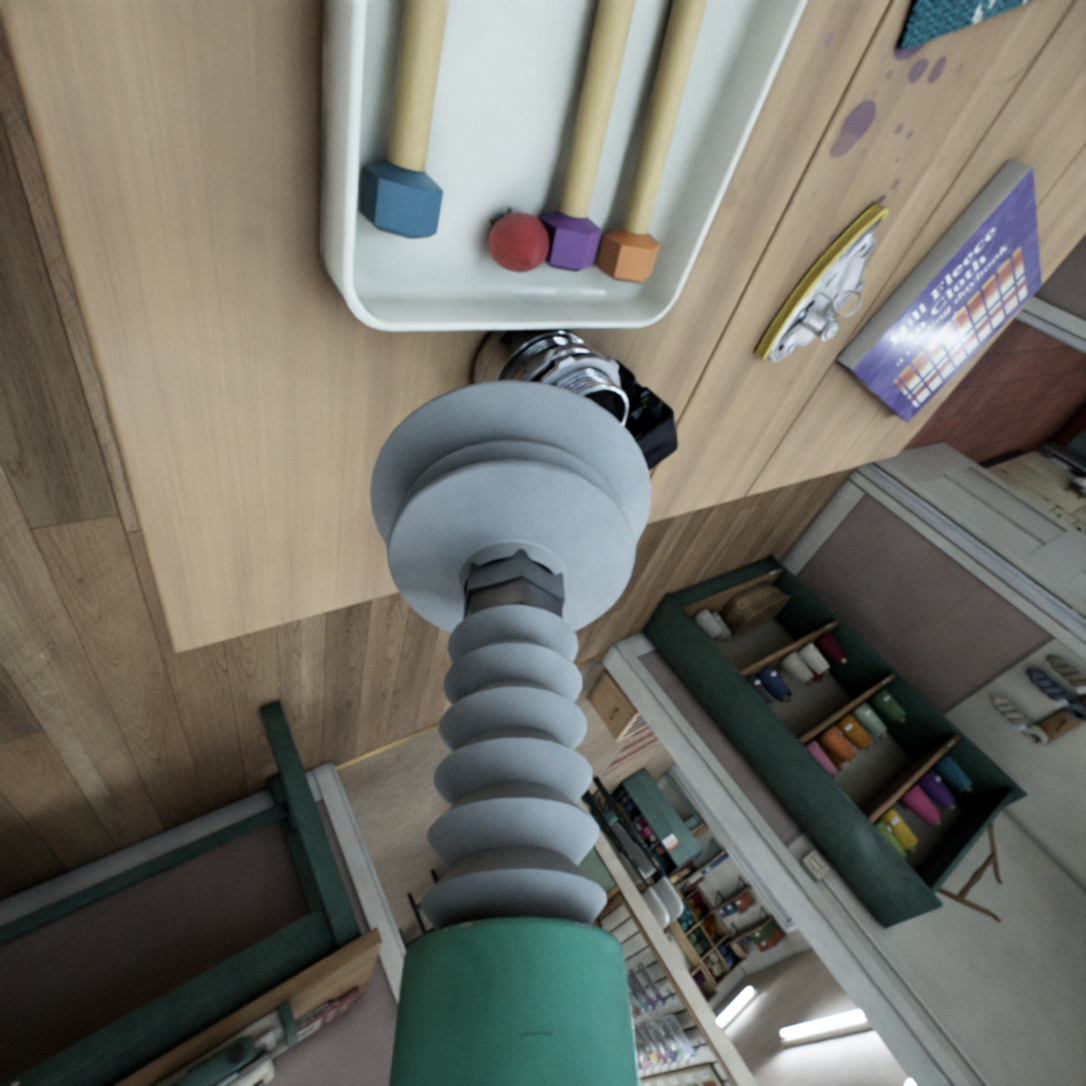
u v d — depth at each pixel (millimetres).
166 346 207
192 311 204
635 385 325
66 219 169
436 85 179
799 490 2869
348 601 365
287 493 281
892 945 2253
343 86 162
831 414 565
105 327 193
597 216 260
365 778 2470
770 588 3190
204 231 189
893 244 414
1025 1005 2224
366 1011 1708
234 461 254
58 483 946
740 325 383
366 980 1610
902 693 2895
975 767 2692
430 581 82
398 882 4054
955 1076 1978
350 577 350
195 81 163
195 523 265
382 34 174
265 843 1945
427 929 6171
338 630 1635
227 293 206
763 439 523
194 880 1823
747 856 2500
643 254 258
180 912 1758
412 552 79
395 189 187
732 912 6941
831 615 3117
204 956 1701
